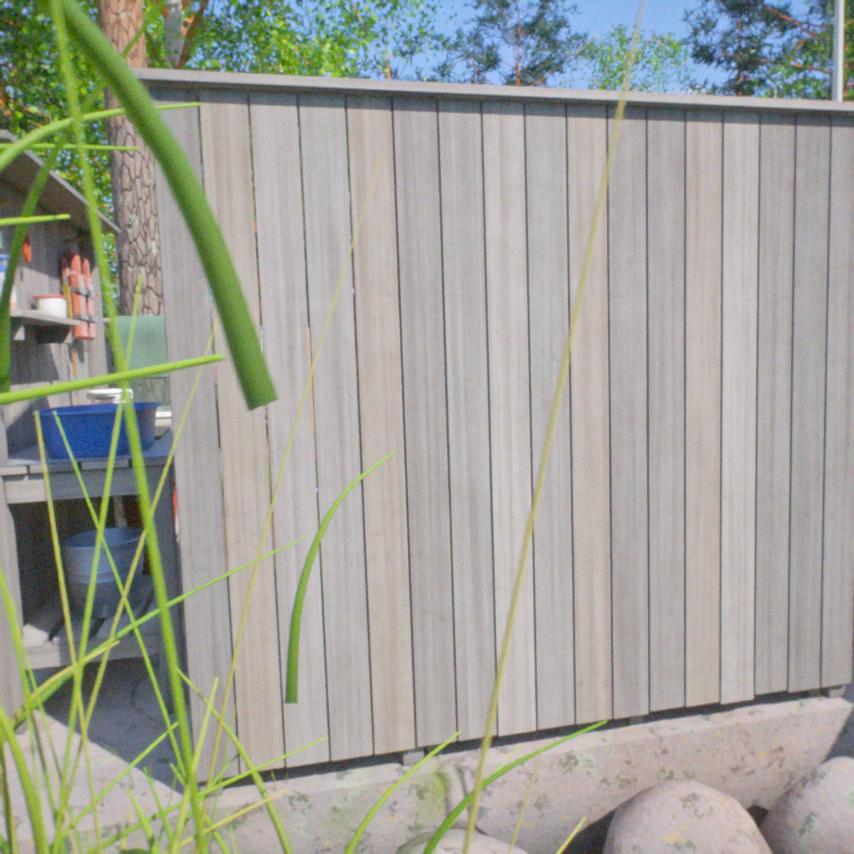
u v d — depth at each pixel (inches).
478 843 73.18
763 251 82.55
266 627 73.80
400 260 73.57
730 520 84.65
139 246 176.66
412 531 76.31
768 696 92.27
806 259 83.86
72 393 129.82
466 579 78.10
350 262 72.49
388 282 73.49
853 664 100.51
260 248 70.48
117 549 95.73
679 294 80.71
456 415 76.27
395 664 77.17
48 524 111.72
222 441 71.26
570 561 80.61
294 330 71.86
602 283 78.59
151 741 86.43
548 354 77.94
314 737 75.91
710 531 84.19
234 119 68.95
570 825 82.14
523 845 81.05
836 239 84.50
